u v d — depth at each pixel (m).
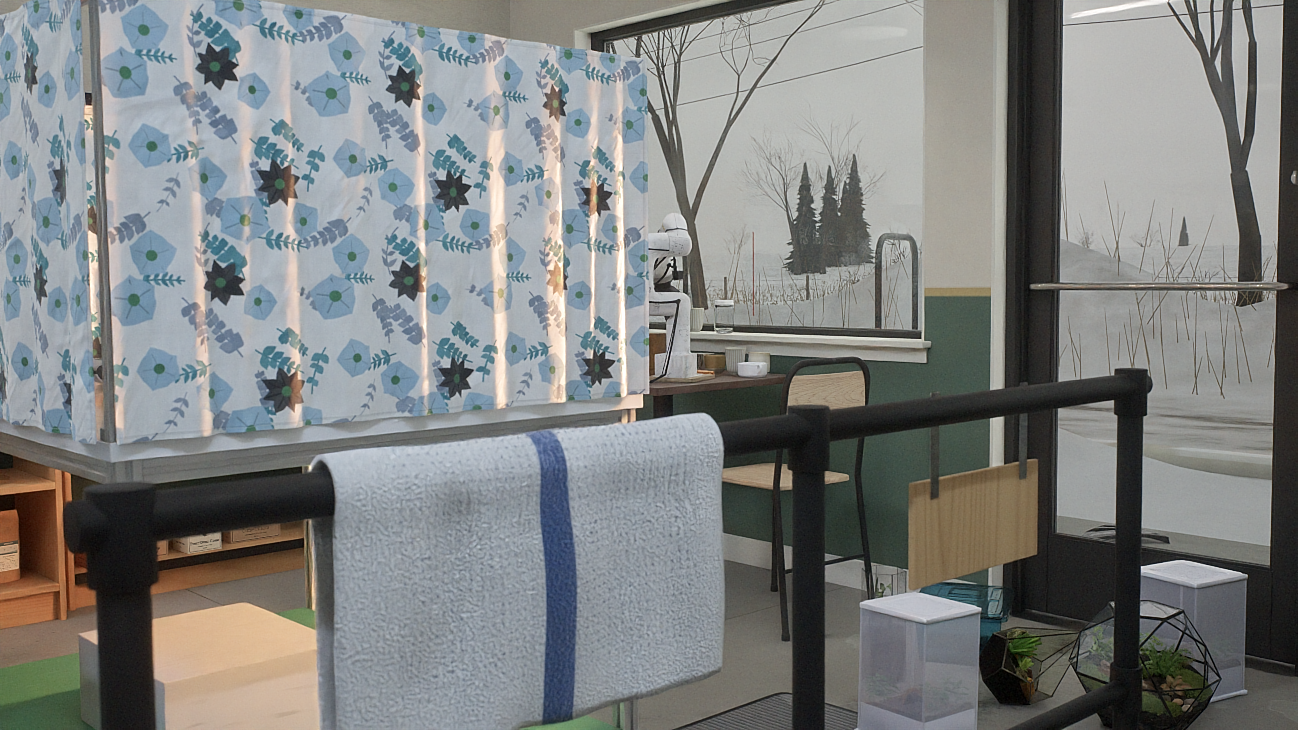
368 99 1.944
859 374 3.941
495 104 2.104
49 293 1.821
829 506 4.478
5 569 4.081
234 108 1.794
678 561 1.089
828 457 1.228
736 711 3.137
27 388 1.925
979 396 1.418
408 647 0.906
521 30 5.650
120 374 1.697
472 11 5.568
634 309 2.350
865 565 4.012
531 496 0.979
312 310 1.904
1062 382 1.553
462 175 2.070
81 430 1.721
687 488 1.091
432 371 2.046
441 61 2.030
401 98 1.980
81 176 1.684
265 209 1.836
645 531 1.062
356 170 1.930
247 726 2.269
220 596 4.359
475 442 0.961
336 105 1.903
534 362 2.183
